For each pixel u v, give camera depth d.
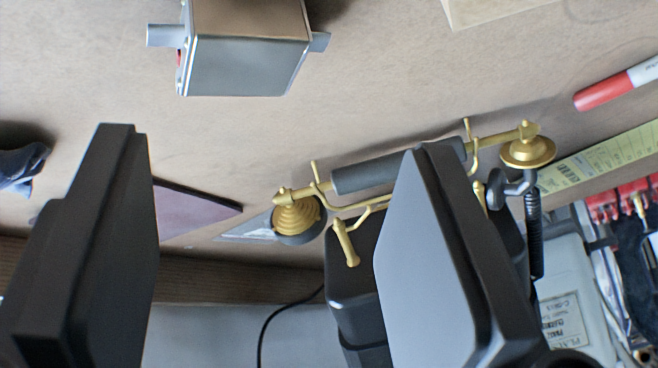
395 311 0.082
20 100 0.234
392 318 0.083
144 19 0.203
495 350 0.052
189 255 0.592
